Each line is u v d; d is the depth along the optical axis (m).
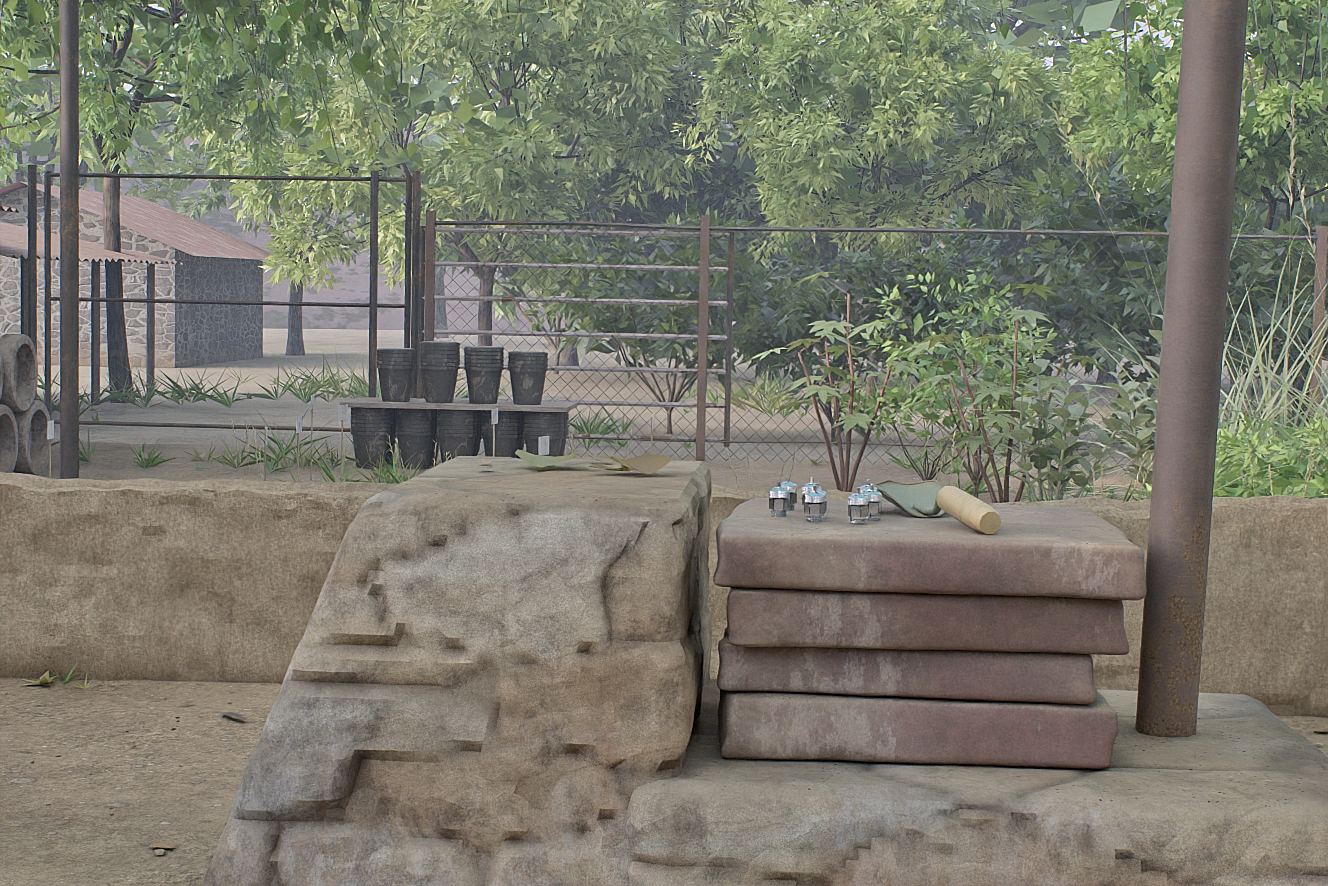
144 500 5.301
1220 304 2.644
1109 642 2.467
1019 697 2.495
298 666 2.447
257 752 2.450
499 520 2.448
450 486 2.587
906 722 2.506
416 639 2.436
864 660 2.514
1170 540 2.674
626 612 2.429
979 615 2.464
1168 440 2.667
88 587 5.325
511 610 2.429
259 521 5.283
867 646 2.480
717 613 5.232
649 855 2.376
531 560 2.432
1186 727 2.702
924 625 2.470
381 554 2.448
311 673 2.444
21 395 10.558
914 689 2.509
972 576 2.432
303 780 2.427
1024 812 2.355
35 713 4.939
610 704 2.420
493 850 2.426
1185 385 2.650
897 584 2.440
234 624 5.332
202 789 4.230
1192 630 2.687
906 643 2.476
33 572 5.335
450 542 2.446
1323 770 2.525
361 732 2.433
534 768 2.421
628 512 2.444
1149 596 2.702
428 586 2.438
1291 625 5.102
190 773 4.369
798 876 2.364
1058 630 2.471
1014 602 2.465
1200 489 2.665
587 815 2.415
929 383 10.280
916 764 2.515
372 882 2.427
